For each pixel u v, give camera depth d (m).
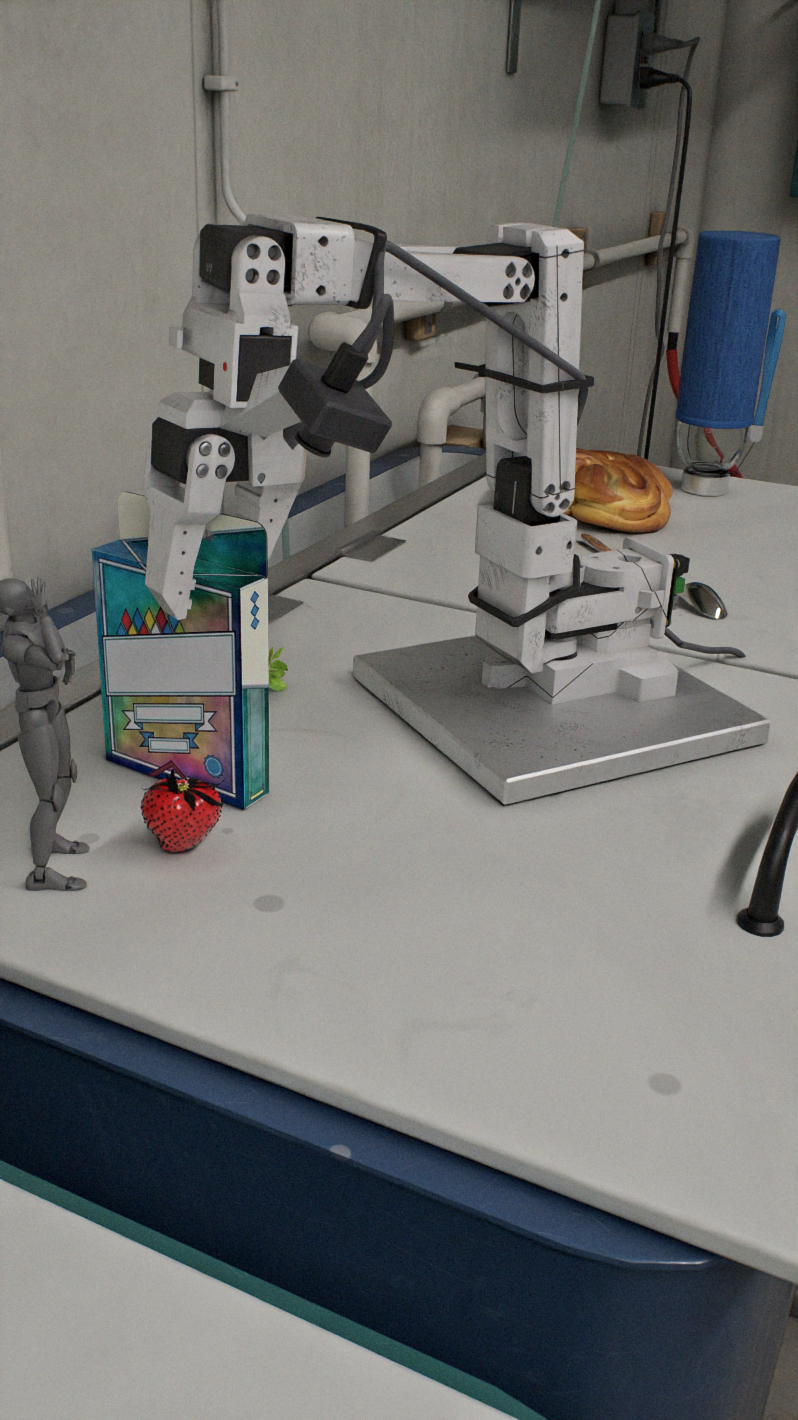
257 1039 0.501
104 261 0.917
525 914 0.584
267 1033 0.504
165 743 0.673
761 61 2.193
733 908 0.595
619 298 2.004
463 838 0.643
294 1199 0.508
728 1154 0.454
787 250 2.285
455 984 0.536
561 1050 0.501
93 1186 0.566
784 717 0.784
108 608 0.660
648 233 2.065
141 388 0.987
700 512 1.177
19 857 0.613
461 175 1.406
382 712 0.771
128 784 0.681
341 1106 0.482
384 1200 0.485
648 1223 0.436
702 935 0.574
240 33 1.000
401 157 1.276
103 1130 0.547
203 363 0.589
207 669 0.638
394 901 0.590
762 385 1.191
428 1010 0.521
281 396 0.551
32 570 0.921
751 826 0.663
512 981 0.540
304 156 1.119
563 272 0.633
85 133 0.872
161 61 0.925
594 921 0.581
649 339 2.203
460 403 1.338
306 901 0.588
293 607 0.920
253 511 0.621
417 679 0.776
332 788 0.685
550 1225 0.441
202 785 0.613
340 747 0.728
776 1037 0.513
